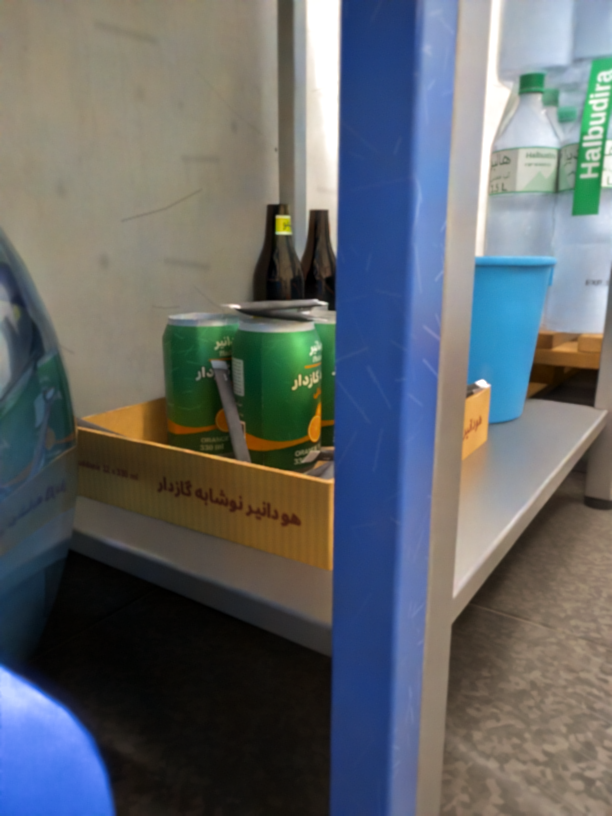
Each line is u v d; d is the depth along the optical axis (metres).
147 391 0.763
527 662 0.441
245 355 0.429
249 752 0.360
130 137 0.692
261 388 0.429
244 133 0.846
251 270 0.897
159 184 0.735
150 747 0.364
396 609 0.168
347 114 0.147
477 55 0.199
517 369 0.615
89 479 0.425
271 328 0.423
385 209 0.146
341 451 0.167
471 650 0.454
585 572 0.567
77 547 0.385
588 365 0.755
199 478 0.368
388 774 0.181
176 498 0.382
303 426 0.441
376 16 0.138
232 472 0.353
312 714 0.390
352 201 0.150
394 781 0.183
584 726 0.381
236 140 0.834
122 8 0.661
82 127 0.641
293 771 0.347
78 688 0.413
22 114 0.587
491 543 0.362
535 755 0.358
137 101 0.693
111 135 0.671
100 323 0.692
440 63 0.143
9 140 0.580
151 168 0.722
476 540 0.366
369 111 0.143
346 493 0.169
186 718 0.386
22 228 0.602
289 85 0.824
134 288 0.725
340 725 0.188
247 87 0.838
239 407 0.444
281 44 0.819
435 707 0.256
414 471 0.164
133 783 0.339
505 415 0.627
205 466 0.363
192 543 0.361
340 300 0.158
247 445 0.445
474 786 0.337
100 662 0.440
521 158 0.765
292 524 0.337
